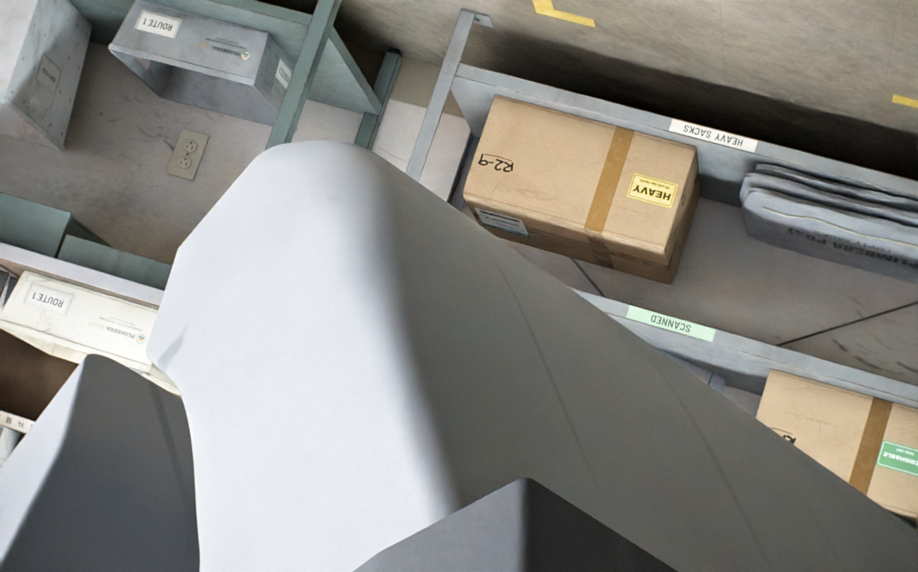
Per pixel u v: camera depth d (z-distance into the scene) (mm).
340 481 96
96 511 146
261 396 110
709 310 3983
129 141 4286
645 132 3690
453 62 3737
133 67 3945
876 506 157
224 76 3758
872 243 3677
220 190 4223
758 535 118
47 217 3642
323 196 125
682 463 119
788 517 127
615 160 3689
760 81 3614
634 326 3612
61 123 4119
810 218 3633
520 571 79
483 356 107
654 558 86
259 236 134
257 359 114
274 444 105
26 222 3647
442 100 3722
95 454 150
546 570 79
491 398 103
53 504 143
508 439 99
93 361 169
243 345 118
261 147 4231
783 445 148
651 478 112
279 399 107
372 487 93
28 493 145
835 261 3919
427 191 136
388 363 99
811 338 3935
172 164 4250
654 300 4007
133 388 170
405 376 98
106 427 157
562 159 3707
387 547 86
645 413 122
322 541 94
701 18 3388
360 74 3934
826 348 3925
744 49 3472
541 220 3722
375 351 101
